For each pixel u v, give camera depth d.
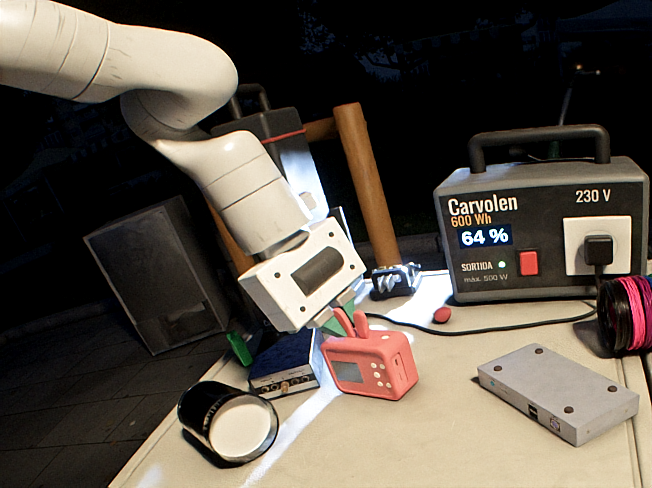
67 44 0.184
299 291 0.435
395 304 0.740
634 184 0.515
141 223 2.047
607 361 0.539
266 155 0.357
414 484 0.436
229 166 0.336
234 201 0.359
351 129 1.118
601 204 0.542
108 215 3.713
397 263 1.460
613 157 0.610
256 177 0.353
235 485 0.473
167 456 0.533
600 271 0.587
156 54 0.238
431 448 0.469
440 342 0.623
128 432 2.008
